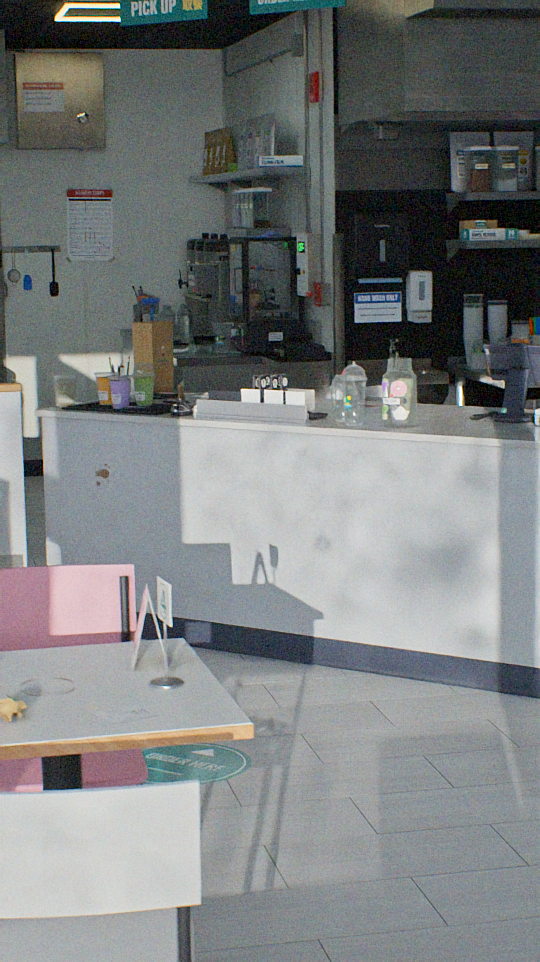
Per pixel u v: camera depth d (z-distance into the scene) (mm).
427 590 5991
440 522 5927
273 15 8944
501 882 4230
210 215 10882
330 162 8221
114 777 3639
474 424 6140
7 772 3683
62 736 2972
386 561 6065
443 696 5842
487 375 7812
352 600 6164
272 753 5261
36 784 3604
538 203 8389
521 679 5836
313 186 8583
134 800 2462
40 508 9684
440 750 5263
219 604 6486
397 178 8231
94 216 10732
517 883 4222
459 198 8082
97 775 3654
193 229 10873
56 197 10672
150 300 10228
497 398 8490
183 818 2492
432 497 5931
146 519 6621
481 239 8071
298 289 8620
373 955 3829
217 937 3938
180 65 10711
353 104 7844
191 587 6547
